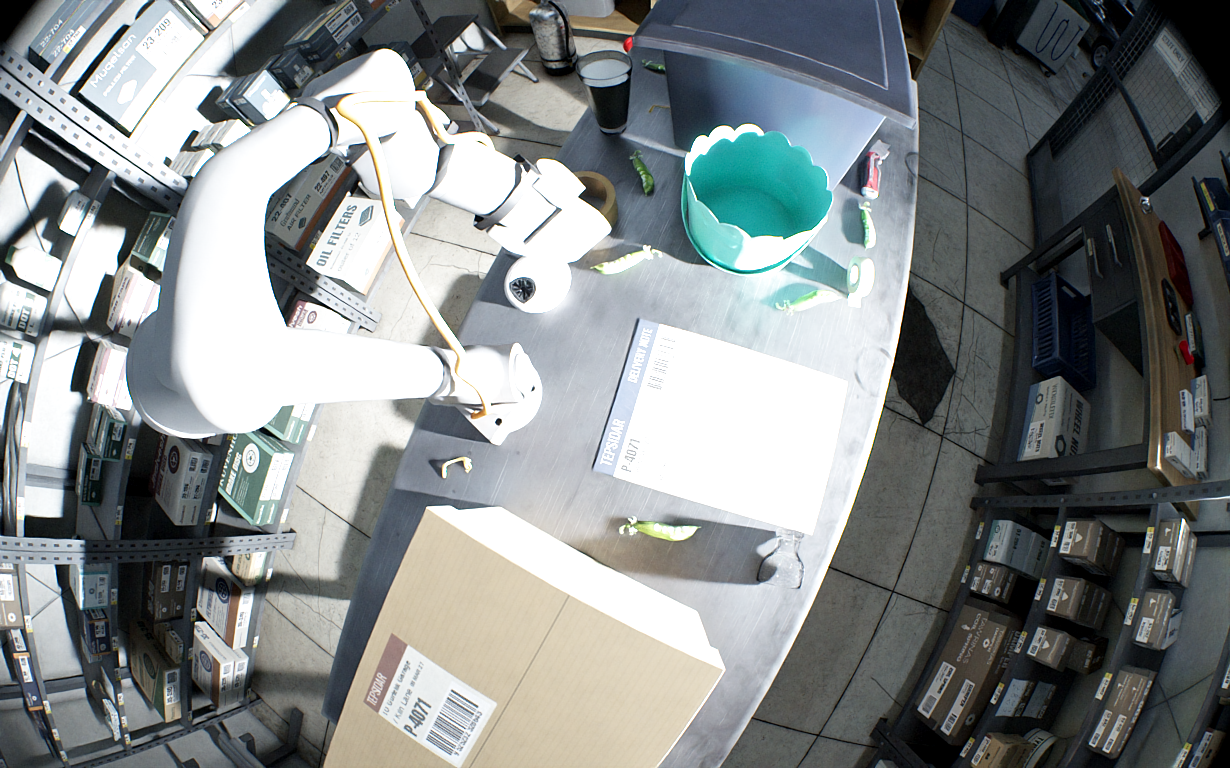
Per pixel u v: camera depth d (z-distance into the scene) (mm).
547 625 353
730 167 564
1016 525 1031
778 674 1285
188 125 780
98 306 743
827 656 1270
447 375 371
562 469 572
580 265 612
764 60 364
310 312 1428
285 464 1467
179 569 1022
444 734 347
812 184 496
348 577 1526
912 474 1321
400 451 1570
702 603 525
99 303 743
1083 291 1098
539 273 592
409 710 355
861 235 567
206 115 825
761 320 568
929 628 1221
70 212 370
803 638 1294
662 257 599
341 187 1188
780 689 1274
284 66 732
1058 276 1013
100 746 554
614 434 570
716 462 548
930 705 992
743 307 574
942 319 1379
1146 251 446
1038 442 1013
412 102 253
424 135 289
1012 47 1519
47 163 317
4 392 405
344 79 193
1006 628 835
